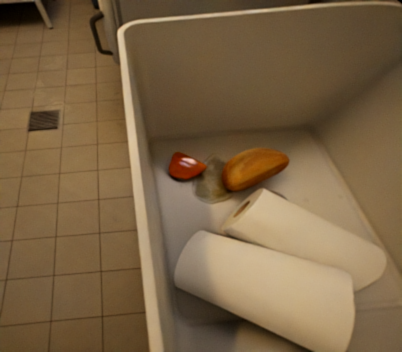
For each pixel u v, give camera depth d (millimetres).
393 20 318
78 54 1582
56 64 1540
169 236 460
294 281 262
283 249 344
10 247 983
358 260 315
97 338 823
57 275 927
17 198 1089
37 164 1174
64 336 829
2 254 971
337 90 454
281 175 514
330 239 329
